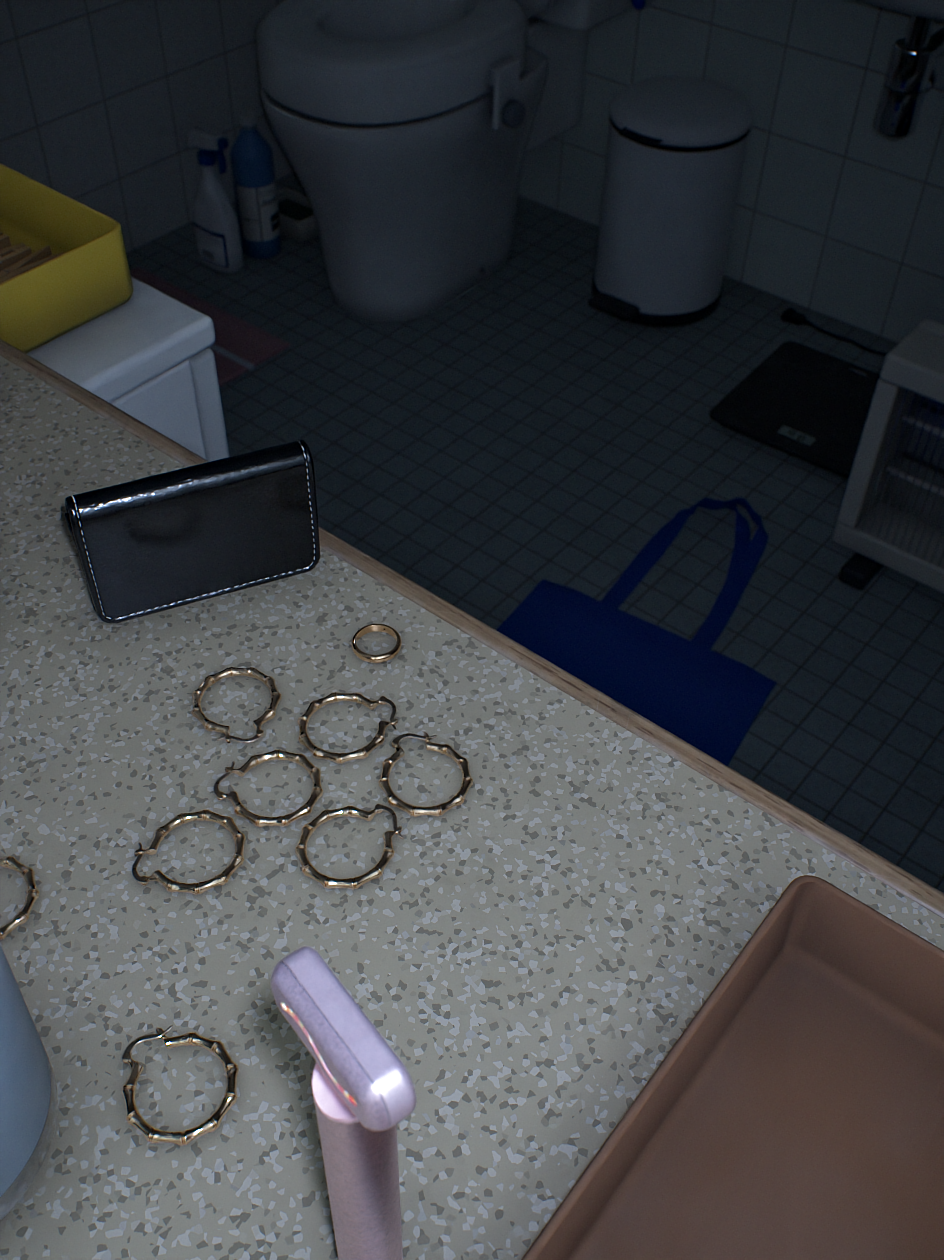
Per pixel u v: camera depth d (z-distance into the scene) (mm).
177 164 2522
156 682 510
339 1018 255
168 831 456
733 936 432
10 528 575
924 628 1814
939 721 1690
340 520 1961
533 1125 385
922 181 2144
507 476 2045
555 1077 396
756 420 2123
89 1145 379
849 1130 383
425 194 2163
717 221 2243
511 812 467
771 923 391
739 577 1876
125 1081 393
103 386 750
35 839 455
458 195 2237
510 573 1882
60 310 762
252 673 510
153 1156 377
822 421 2124
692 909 439
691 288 2318
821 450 2068
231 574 540
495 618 1814
